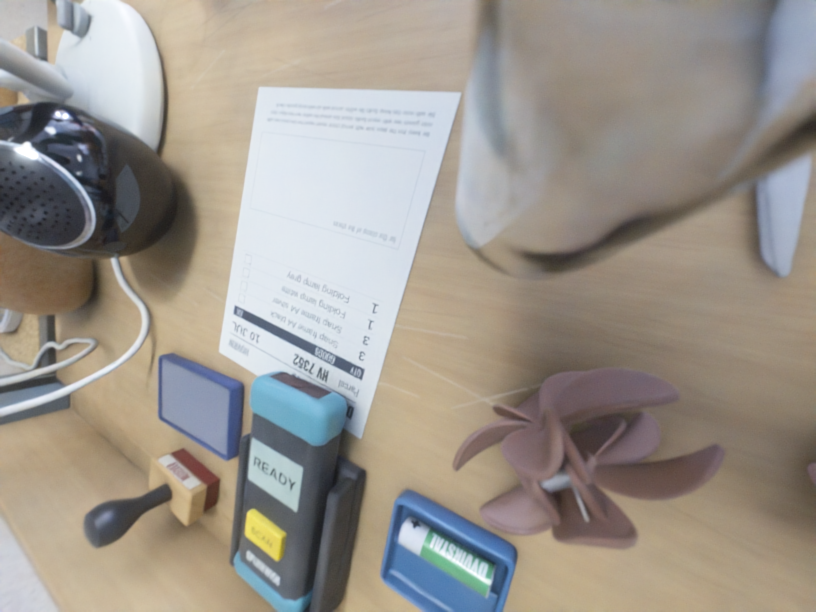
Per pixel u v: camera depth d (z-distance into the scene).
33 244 0.204
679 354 0.122
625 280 0.128
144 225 0.225
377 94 0.173
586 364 0.137
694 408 0.121
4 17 0.966
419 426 0.178
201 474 0.275
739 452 0.116
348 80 0.181
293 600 0.190
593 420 0.135
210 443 0.260
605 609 0.142
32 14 1.008
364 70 0.176
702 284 0.117
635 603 0.136
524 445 0.103
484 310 0.156
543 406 0.122
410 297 0.174
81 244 0.209
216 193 0.246
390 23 0.166
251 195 0.226
